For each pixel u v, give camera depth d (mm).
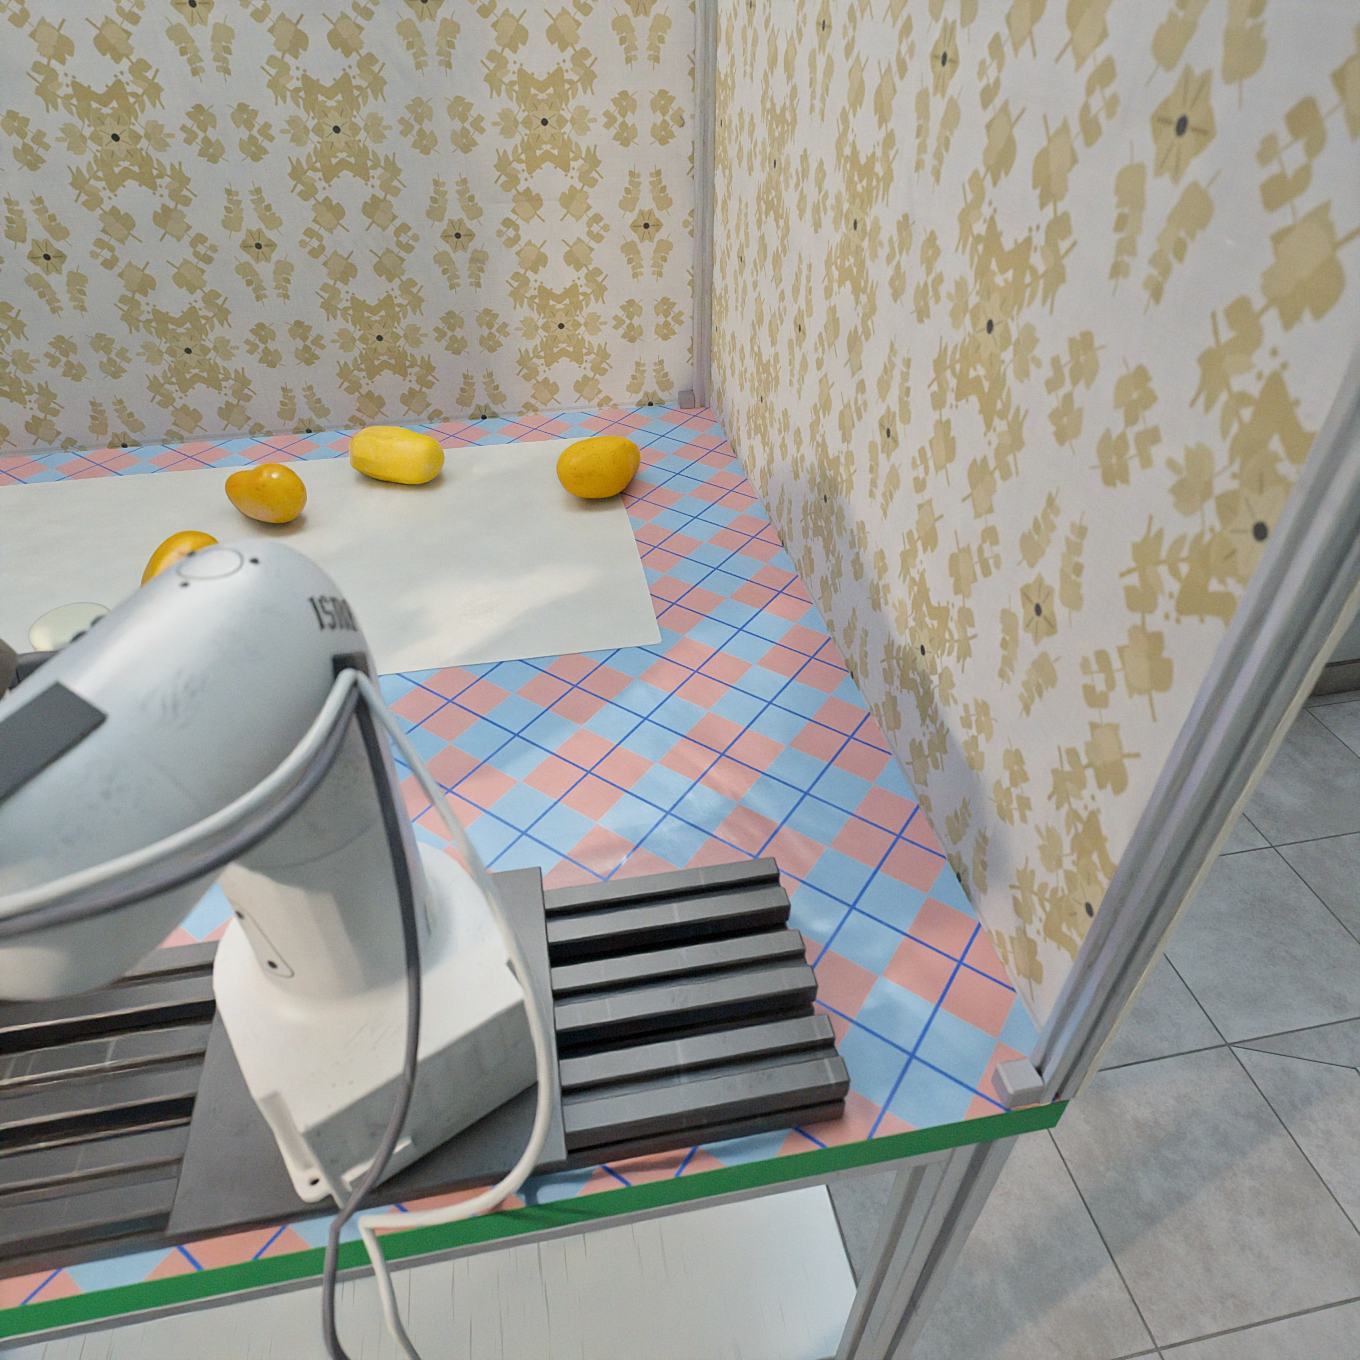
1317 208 288
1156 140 353
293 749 303
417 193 1016
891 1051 523
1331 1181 1271
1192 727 344
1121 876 399
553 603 866
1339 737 1957
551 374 1168
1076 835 466
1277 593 302
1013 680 511
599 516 992
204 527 978
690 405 1208
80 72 899
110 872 231
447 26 929
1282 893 1645
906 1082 509
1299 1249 1206
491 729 733
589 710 750
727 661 798
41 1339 478
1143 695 401
